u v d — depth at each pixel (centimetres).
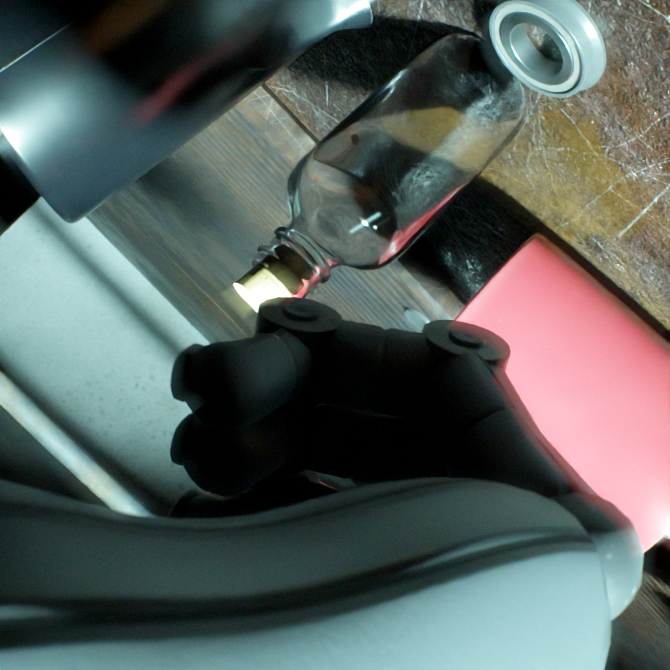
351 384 9.6
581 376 22.0
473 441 8.1
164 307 165.8
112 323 162.3
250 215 48.7
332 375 9.5
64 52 18.4
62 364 159.1
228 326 110.7
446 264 35.8
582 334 22.4
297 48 22.2
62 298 159.0
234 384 8.4
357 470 10.7
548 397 22.1
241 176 43.0
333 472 10.8
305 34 22.1
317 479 11.3
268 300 10.1
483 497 5.6
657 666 69.3
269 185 40.4
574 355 22.2
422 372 9.6
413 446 10.6
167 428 166.1
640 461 21.5
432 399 9.2
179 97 21.0
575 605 5.4
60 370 158.9
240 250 60.1
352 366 9.5
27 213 156.3
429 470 10.0
